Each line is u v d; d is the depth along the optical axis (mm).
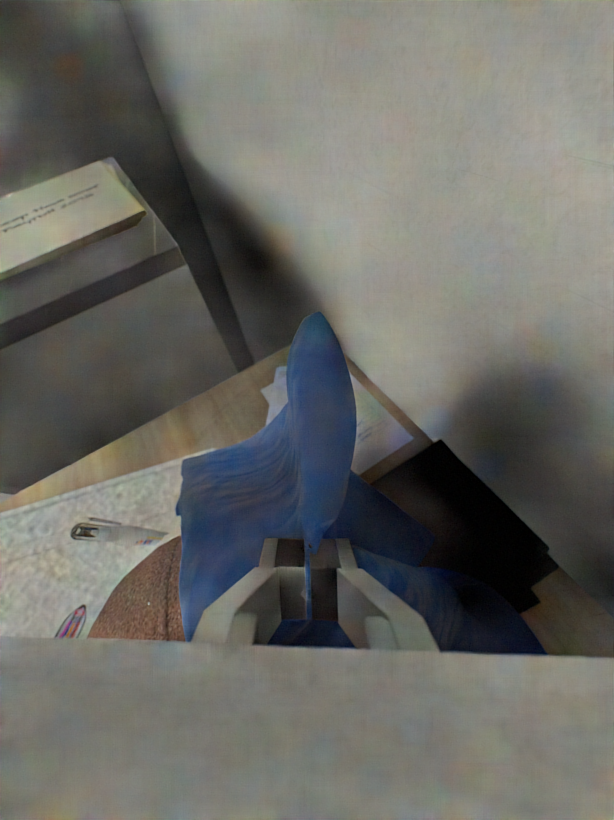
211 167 532
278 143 308
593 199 125
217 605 65
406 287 250
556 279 151
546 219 142
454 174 169
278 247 448
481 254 179
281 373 398
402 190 205
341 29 184
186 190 699
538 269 156
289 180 325
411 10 147
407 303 259
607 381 154
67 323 308
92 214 346
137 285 314
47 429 397
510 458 245
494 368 213
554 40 112
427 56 151
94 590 280
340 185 257
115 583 281
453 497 275
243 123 350
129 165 612
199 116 459
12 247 330
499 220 160
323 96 224
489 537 253
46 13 437
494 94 135
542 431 204
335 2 179
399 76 168
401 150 190
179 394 485
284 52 236
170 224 735
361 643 70
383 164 207
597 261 134
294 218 359
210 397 395
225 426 365
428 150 175
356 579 72
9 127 497
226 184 508
